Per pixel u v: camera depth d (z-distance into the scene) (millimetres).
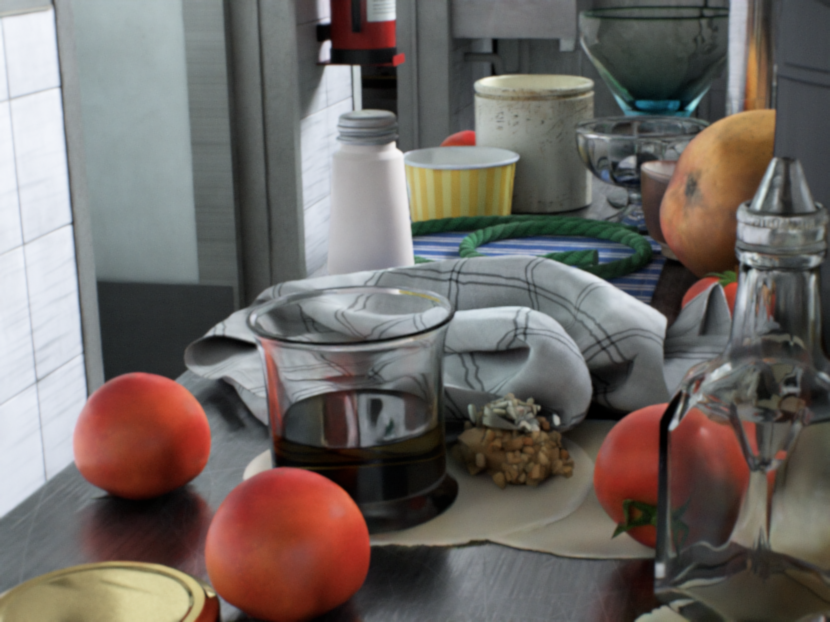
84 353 2192
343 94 3420
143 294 3191
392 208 923
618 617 504
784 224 451
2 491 1975
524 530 572
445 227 1081
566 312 751
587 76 5065
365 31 3136
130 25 3043
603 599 517
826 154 670
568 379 651
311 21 3168
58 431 2123
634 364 678
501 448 616
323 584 485
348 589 497
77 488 625
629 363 686
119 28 3049
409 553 557
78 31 3068
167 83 3062
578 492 606
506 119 1142
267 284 3164
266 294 824
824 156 671
